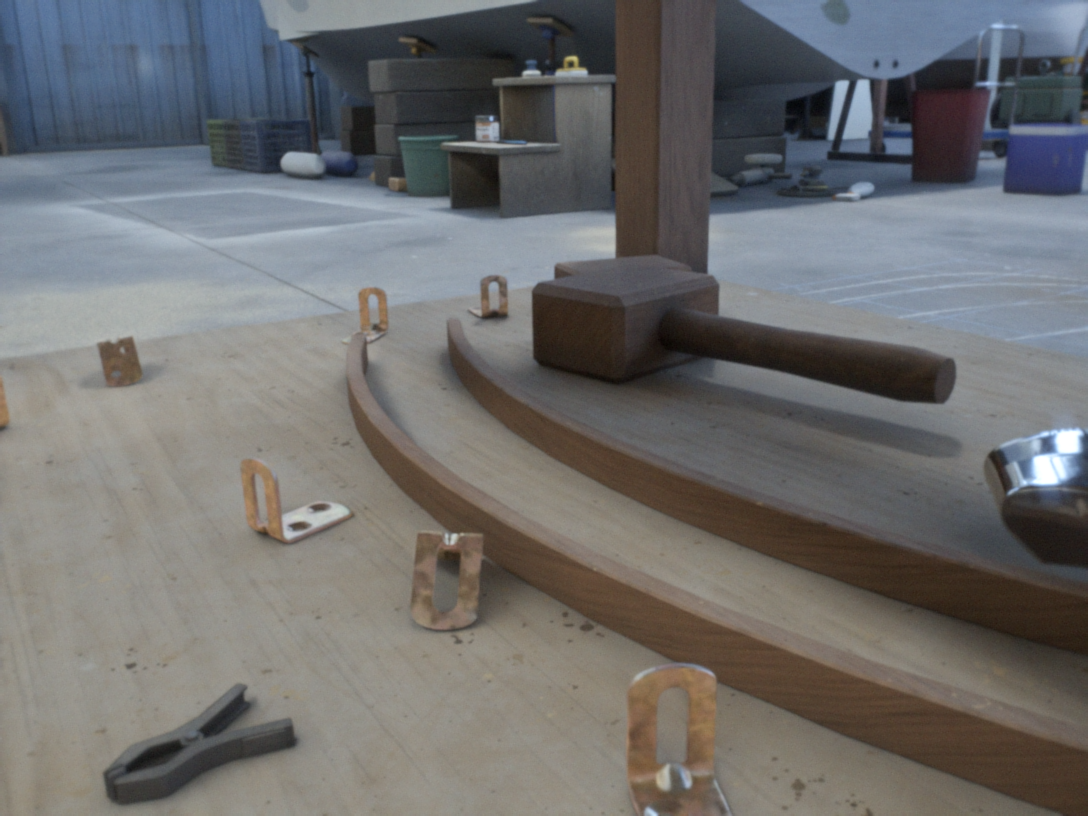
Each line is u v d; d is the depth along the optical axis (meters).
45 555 0.409
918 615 0.348
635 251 0.983
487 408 0.583
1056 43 8.473
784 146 5.194
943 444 0.515
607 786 0.266
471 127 4.948
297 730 0.292
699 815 0.251
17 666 0.328
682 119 0.933
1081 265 2.381
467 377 0.622
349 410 0.592
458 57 5.371
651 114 0.924
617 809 0.257
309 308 2.074
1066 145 3.831
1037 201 3.719
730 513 0.405
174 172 6.299
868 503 0.443
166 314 2.047
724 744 0.282
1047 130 3.849
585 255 2.678
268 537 0.422
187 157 8.028
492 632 0.344
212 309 2.086
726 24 3.622
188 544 0.417
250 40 10.335
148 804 0.262
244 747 0.278
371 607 0.362
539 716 0.296
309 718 0.298
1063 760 0.247
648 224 0.958
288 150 6.017
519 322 0.813
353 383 0.569
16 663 0.330
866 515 0.431
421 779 0.270
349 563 0.397
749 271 2.389
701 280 0.669
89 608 0.365
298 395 0.625
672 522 0.428
